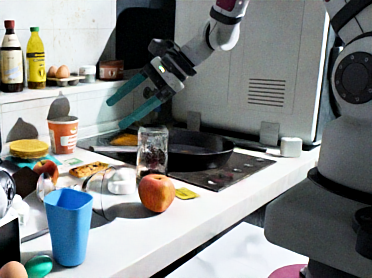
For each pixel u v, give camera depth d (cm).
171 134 105.5
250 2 108.7
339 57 32.9
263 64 108.1
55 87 117.5
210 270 49.2
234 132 124.7
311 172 36.0
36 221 64.5
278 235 29.7
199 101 127.0
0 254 48.8
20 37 116.7
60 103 102.7
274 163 88.3
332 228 26.7
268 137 109.5
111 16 139.4
